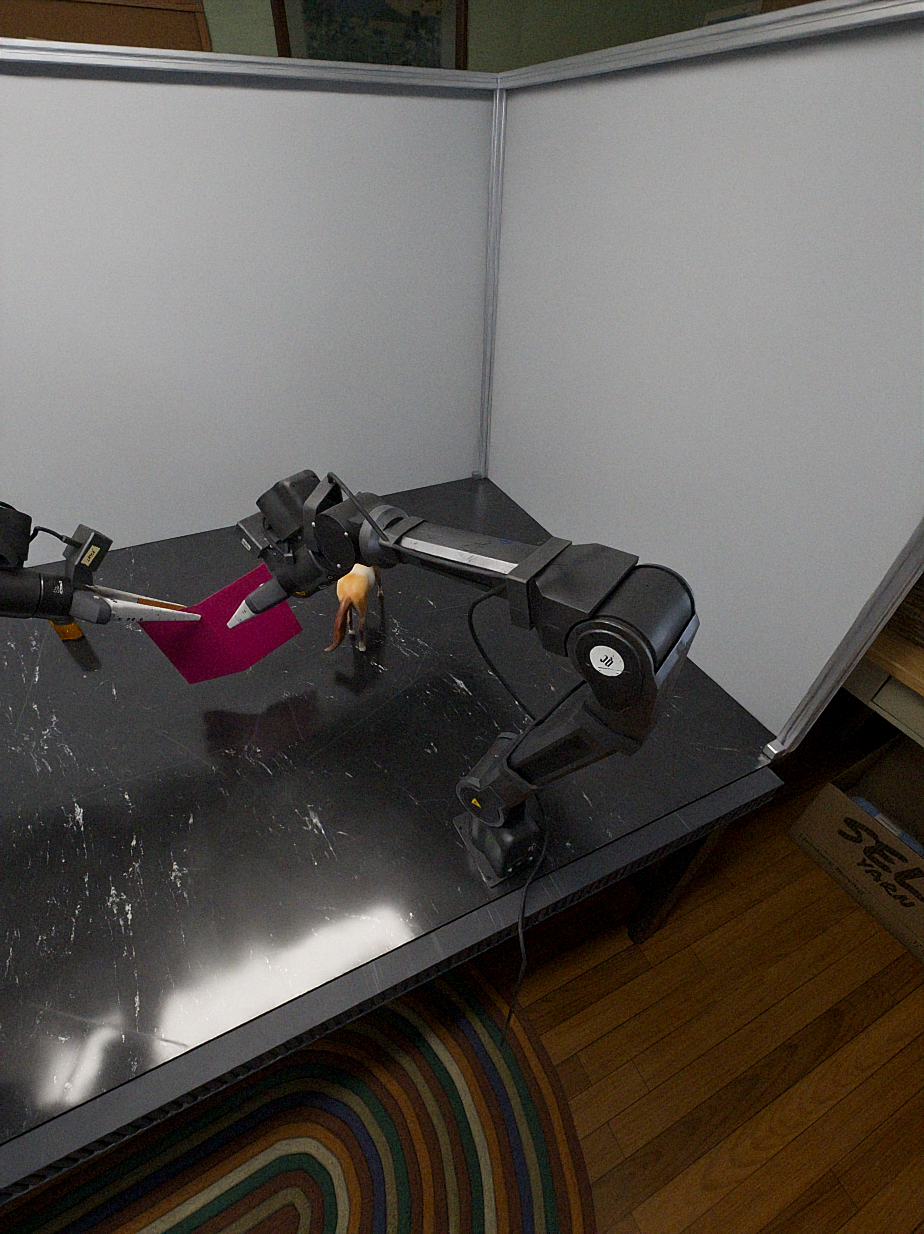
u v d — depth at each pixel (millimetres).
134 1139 1002
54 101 740
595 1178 968
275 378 1068
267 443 1137
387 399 1189
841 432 588
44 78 724
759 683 782
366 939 574
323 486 516
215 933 577
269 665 882
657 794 709
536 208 946
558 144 856
